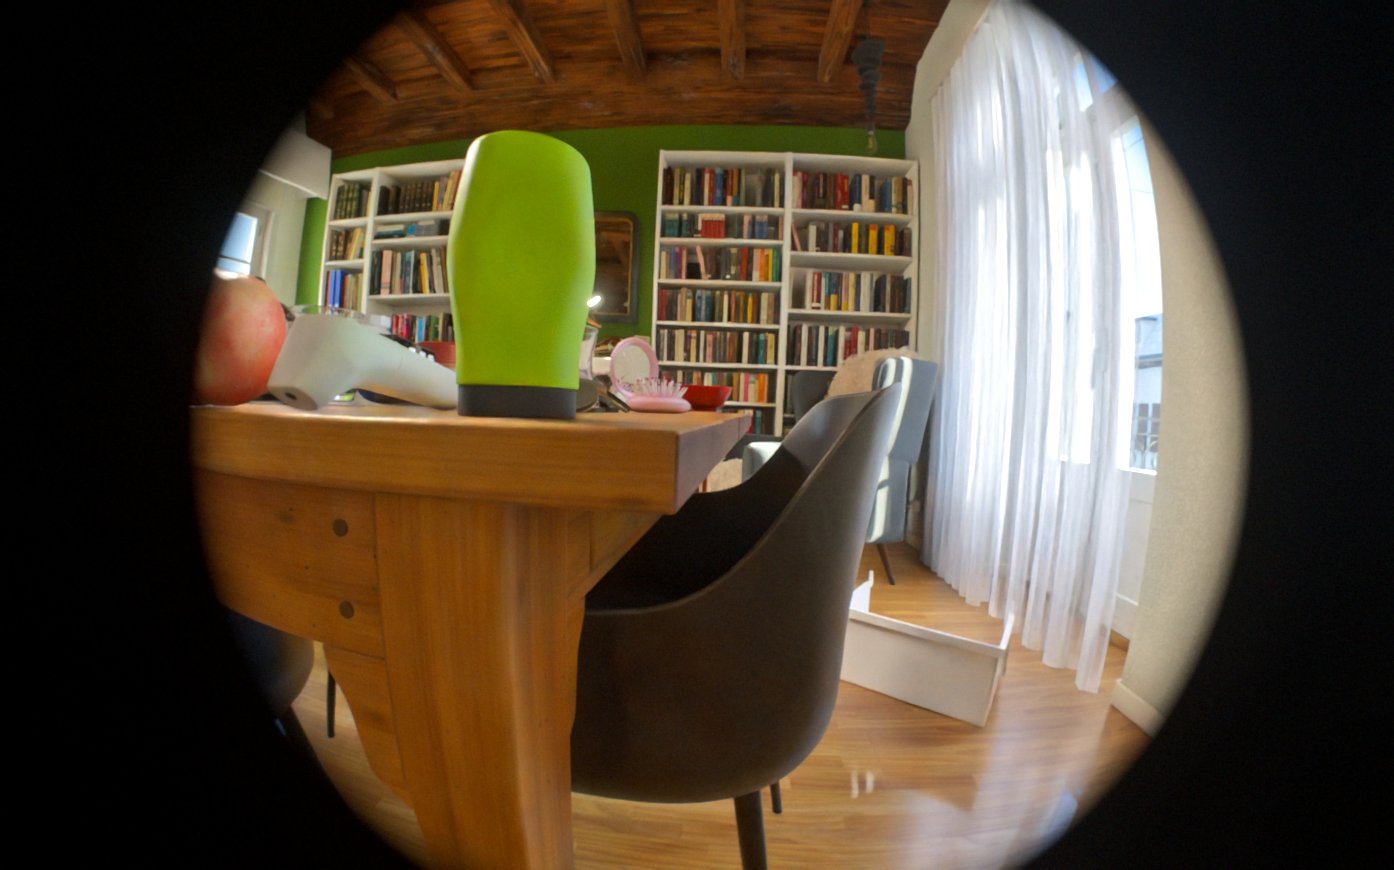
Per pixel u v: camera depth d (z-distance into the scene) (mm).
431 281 2852
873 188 2738
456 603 199
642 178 3024
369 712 220
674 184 2783
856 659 1254
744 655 349
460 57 2634
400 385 258
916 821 773
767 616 348
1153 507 1042
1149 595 1023
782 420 3059
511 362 205
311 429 160
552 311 212
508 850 204
